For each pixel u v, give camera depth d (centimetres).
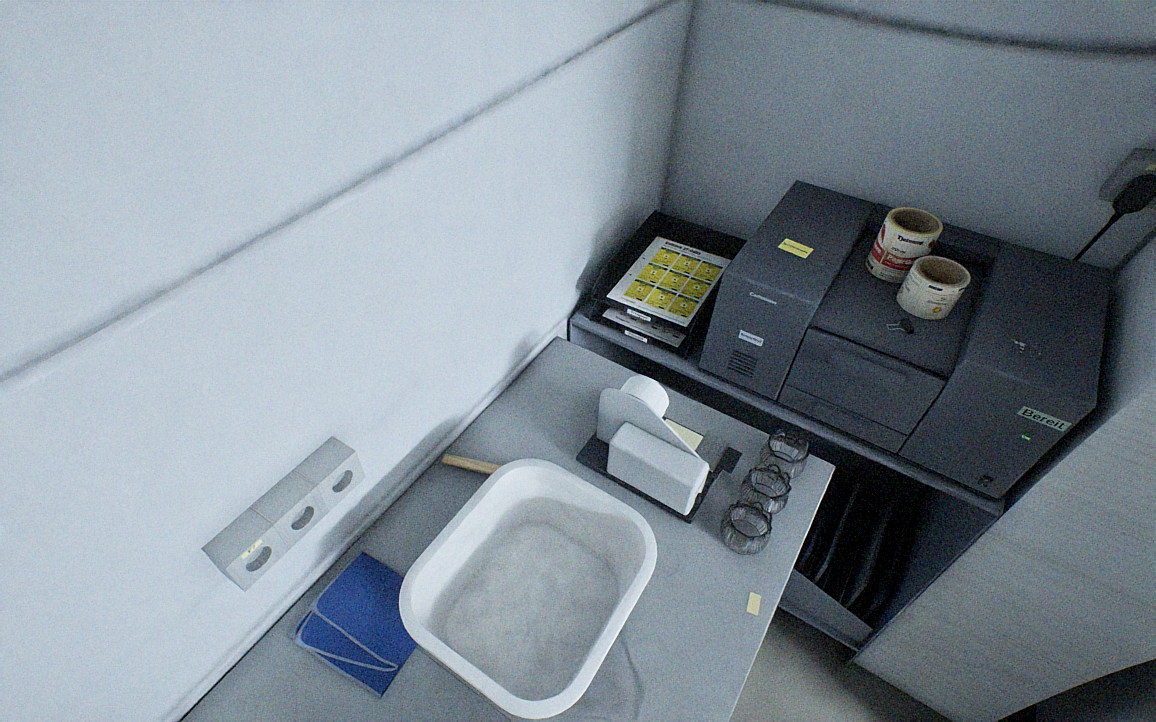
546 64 106.3
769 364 132.4
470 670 88.1
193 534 83.6
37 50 50.7
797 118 147.1
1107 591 122.8
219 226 68.3
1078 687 162.1
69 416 63.5
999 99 124.5
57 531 67.9
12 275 54.9
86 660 78.5
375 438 109.2
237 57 62.6
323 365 90.6
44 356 59.6
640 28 128.7
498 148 104.4
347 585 110.4
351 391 98.3
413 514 121.2
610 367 149.4
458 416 131.3
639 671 102.5
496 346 132.5
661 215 167.7
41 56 51.0
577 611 108.5
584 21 110.7
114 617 78.8
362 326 94.1
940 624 154.1
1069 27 114.4
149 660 86.8
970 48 122.2
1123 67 114.4
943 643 157.8
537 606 109.0
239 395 80.2
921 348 116.0
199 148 63.0
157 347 68.1
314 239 79.8
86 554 71.8
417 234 95.9
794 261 126.4
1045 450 110.4
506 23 93.7
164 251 64.4
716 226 176.7
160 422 72.3
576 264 149.7
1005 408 109.5
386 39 76.6
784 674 182.3
